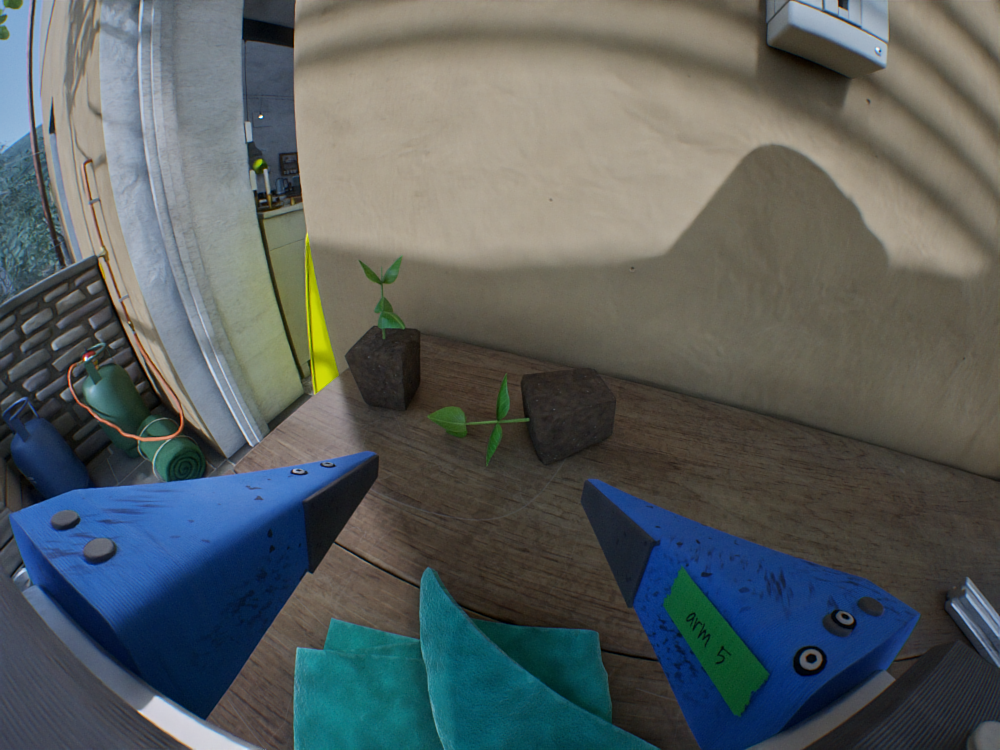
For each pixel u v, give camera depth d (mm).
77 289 769
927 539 92
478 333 294
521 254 240
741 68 113
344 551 129
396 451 183
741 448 186
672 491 162
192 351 904
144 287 673
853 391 179
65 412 777
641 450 188
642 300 225
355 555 129
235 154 823
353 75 194
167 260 728
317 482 61
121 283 749
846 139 103
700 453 184
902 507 120
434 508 153
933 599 59
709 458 181
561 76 159
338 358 391
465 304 282
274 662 81
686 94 138
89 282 825
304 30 173
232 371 1046
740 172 151
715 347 219
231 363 1035
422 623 93
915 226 99
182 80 503
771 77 107
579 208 206
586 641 93
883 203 108
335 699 65
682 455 184
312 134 235
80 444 861
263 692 70
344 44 178
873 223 119
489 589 120
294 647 89
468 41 160
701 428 204
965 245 75
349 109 213
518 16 141
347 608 107
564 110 172
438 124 203
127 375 962
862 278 140
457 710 68
